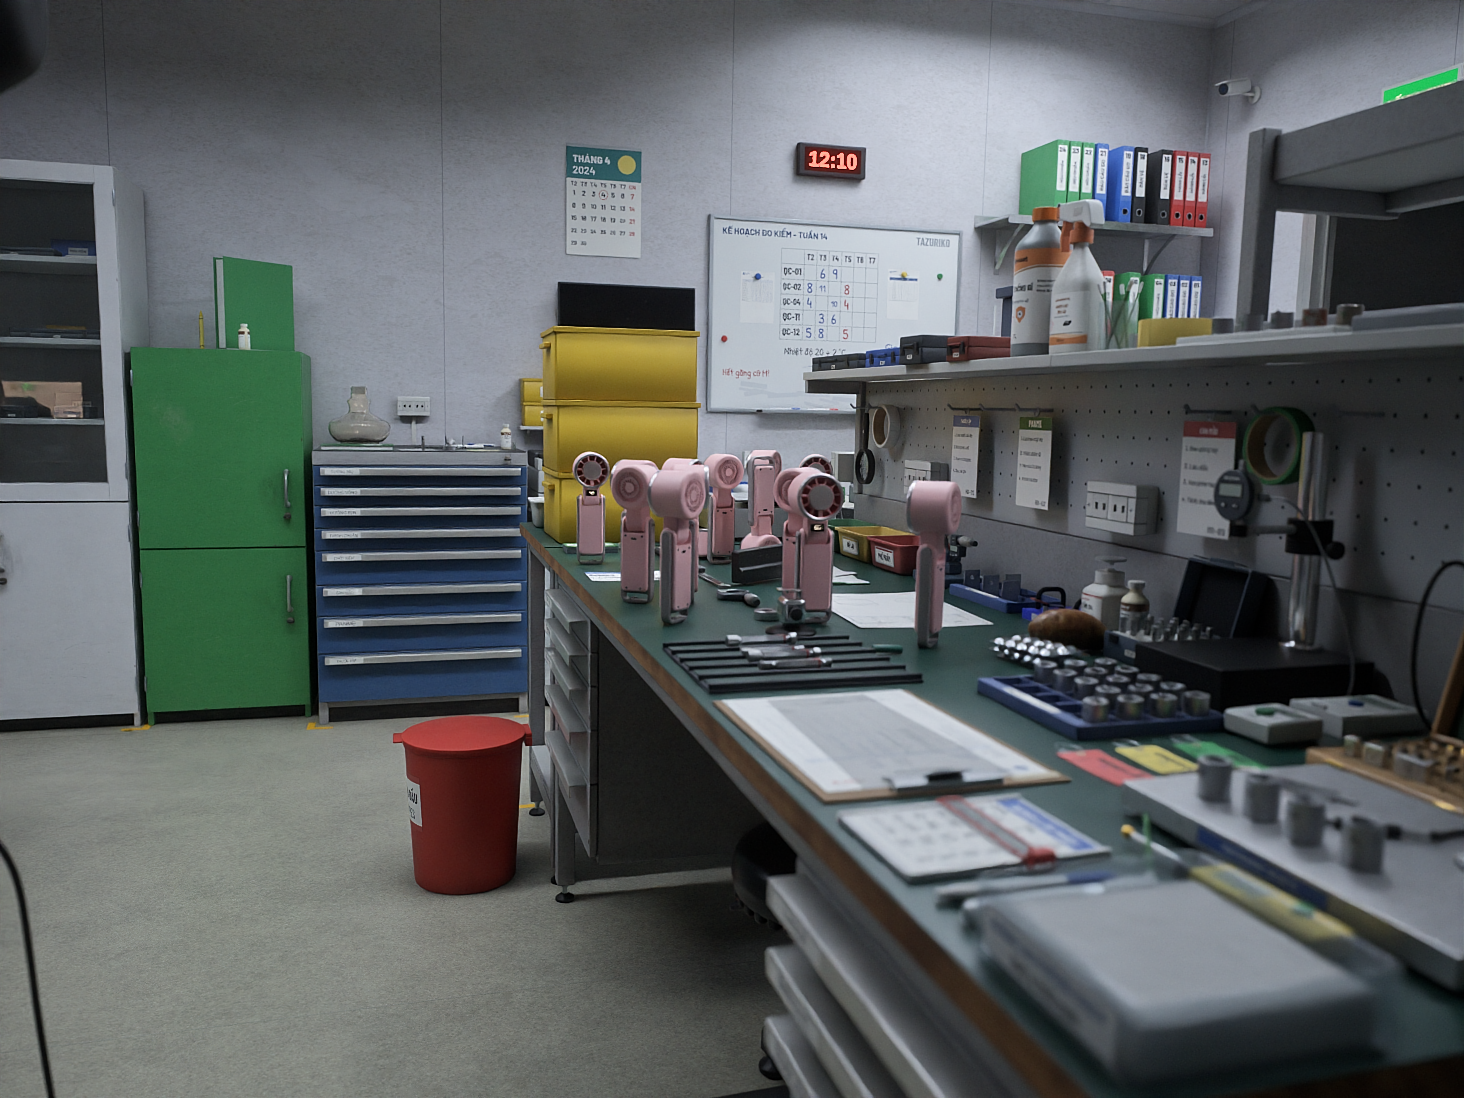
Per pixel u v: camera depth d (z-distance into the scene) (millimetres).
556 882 2554
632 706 2096
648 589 1809
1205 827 809
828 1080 881
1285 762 1042
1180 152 4844
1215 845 799
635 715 2100
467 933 2394
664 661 1409
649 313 4548
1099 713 1113
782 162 4677
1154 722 1120
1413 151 1298
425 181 4308
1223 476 1265
